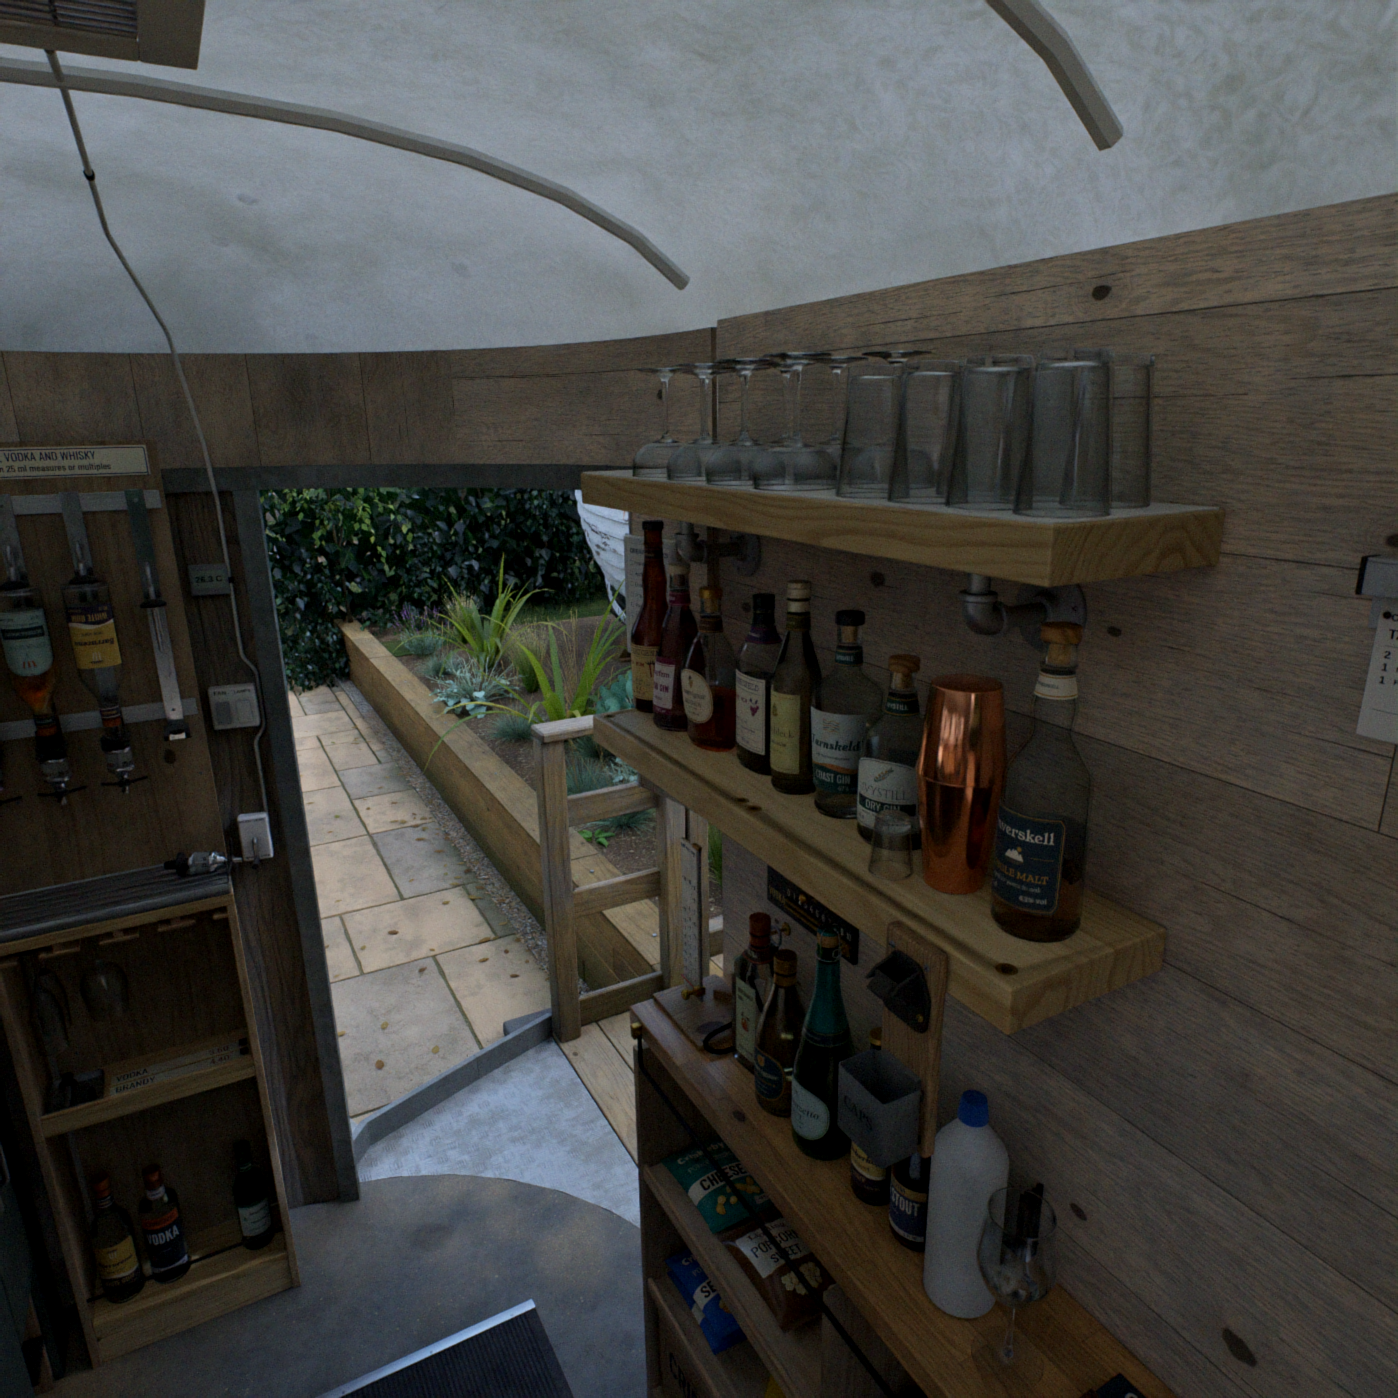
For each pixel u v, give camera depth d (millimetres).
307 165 1331
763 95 933
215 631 1922
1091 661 913
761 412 1342
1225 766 808
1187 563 764
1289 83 662
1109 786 916
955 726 893
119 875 1859
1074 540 695
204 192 1426
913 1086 891
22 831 1776
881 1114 866
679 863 2960
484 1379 1894
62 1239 1836
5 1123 1802
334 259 1629
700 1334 1656
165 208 1469
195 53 837
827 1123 1239
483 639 7254
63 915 1710
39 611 1634
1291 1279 827
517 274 1590
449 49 953
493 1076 2772
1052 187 853
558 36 903
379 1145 2514
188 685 1850
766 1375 1584
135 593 1770
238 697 1941
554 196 1219
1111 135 737
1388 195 642
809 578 1301
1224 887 826
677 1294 1732
